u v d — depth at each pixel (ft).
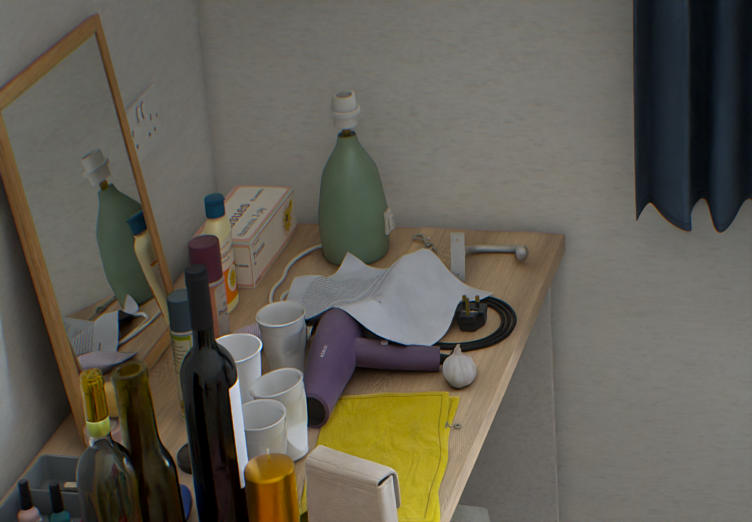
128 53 9.098
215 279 8.418
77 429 8.461
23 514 7.636
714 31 8.829
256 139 10.206
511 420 10.420
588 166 9.723
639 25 8.947
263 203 9.940
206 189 10.257
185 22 9.790
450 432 8.137
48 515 7.805
